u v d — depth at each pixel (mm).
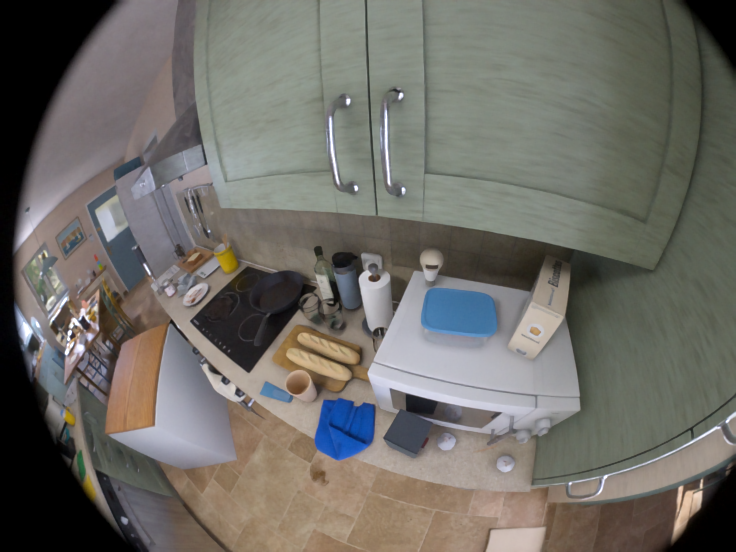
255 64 216
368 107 232
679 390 87
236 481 712
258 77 232
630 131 132
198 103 273
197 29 140
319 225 808
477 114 206
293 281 1021
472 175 253
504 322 484
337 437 463
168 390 623
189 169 335
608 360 281
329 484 861
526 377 364
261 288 953
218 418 963
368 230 749
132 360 584
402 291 871
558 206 226
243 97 260
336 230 795
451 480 380
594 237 225
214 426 863
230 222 1021
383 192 299
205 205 1032
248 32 172
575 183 206
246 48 194
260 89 246
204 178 903
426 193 280
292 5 142
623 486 235
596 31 77
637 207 177
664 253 176
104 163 918
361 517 695
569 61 122
